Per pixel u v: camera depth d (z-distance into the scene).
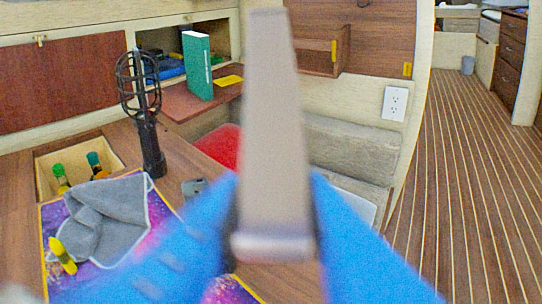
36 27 0.468
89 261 0.182
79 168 0.486
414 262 0.423
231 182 0.066
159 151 0.400
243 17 1.041
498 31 1.313
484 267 0.293
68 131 0.506
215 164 0.429
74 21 0.544
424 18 0.529
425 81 0.529
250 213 0.056
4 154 0.368
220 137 0.767
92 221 0.236
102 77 0.587
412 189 0.763
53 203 0.271
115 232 0.239
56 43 0.496
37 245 0.183
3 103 0.382
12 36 0.422
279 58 0.107
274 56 0.108
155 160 0.387
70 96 0.514
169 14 0.780
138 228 0.254
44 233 0.206
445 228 0.496
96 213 0.257
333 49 0.555
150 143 0.394
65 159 0.462
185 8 0.830
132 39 0.677
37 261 0.160
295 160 0.068
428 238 0.489
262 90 0.095
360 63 0.663
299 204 0.056
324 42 0.580
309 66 0.681
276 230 0.050
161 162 0.388
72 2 0.536
